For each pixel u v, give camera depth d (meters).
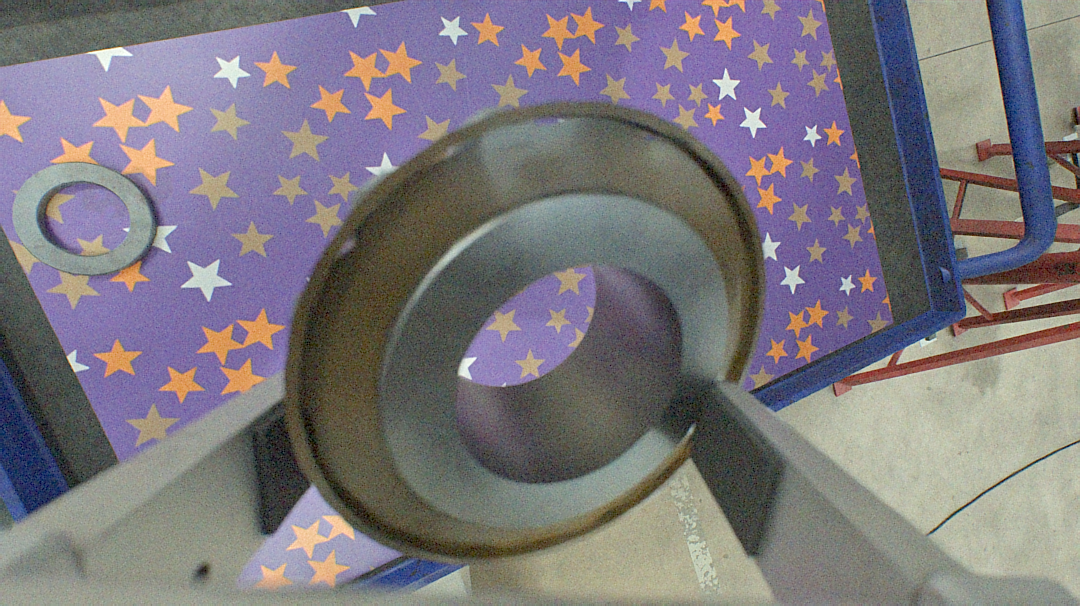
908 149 0.487
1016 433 1.938
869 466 1.709
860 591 0.057
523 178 0.069
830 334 0.478
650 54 0.404
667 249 0.080
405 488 0.084
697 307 0.089
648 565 1.461
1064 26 1.895
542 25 0.376
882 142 0.486
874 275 0.491
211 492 0.062
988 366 1.867
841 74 0.466
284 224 0.330
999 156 1.824
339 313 0.066
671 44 0.410
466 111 0.362
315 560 0.347
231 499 0.066
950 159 1.748
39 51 0.287
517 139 0.067
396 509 0.085
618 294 0.114
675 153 0.079
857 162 0.477
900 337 0.482
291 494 0.080
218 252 0.319
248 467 0.070
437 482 0.081
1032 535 2.002
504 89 0.370
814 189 0.463
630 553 1.440
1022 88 0.433
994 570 1.942
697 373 0.098
